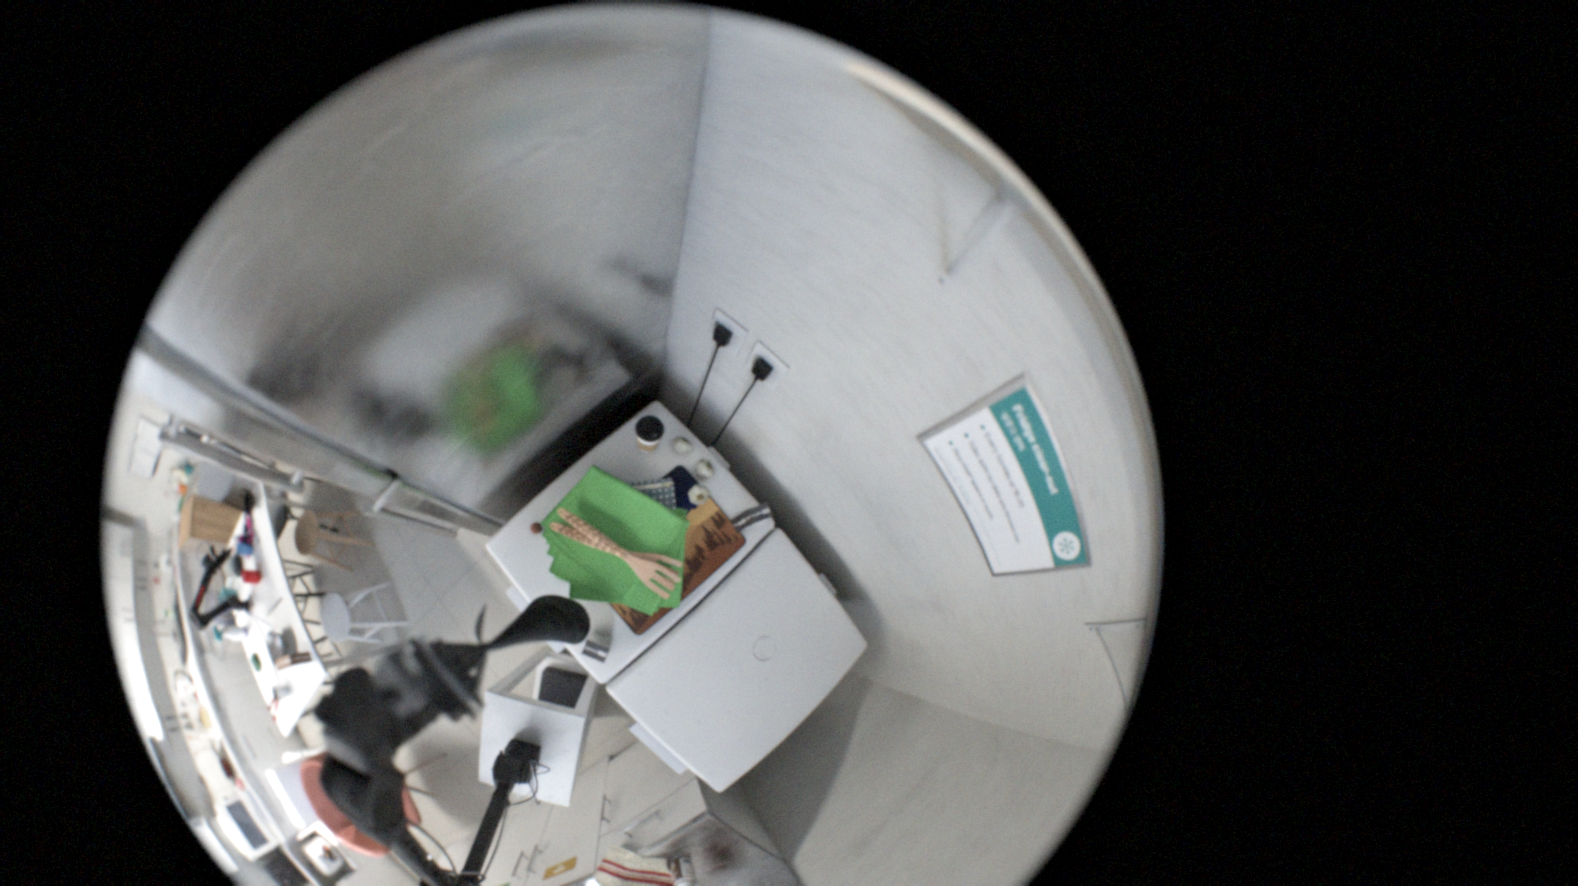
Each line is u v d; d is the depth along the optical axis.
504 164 0.148
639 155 0.203
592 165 0.195
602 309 0.445
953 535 0.399
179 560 0.764
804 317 0.402
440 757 1.407
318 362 0.185
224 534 1.114
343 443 0.283
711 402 0.830
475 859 0.374
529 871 0.754
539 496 0.763
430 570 1.620
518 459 0.659
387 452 0.358
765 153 0.195
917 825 0.391
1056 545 0.180
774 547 0.746
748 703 0.689
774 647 0.710
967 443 0.283
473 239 0.209
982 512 0.311
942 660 0.586
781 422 0.655
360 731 0.168
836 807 0.695
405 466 0.408
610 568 0.688
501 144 0.124
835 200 0.198
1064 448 0.128
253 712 1.014
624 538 0.699
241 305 0.071
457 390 0.379
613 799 1.017
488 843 0.425
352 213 0.098
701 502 0.737
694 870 0.543
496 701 0.817
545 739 0.802
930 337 0.245
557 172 0.186
